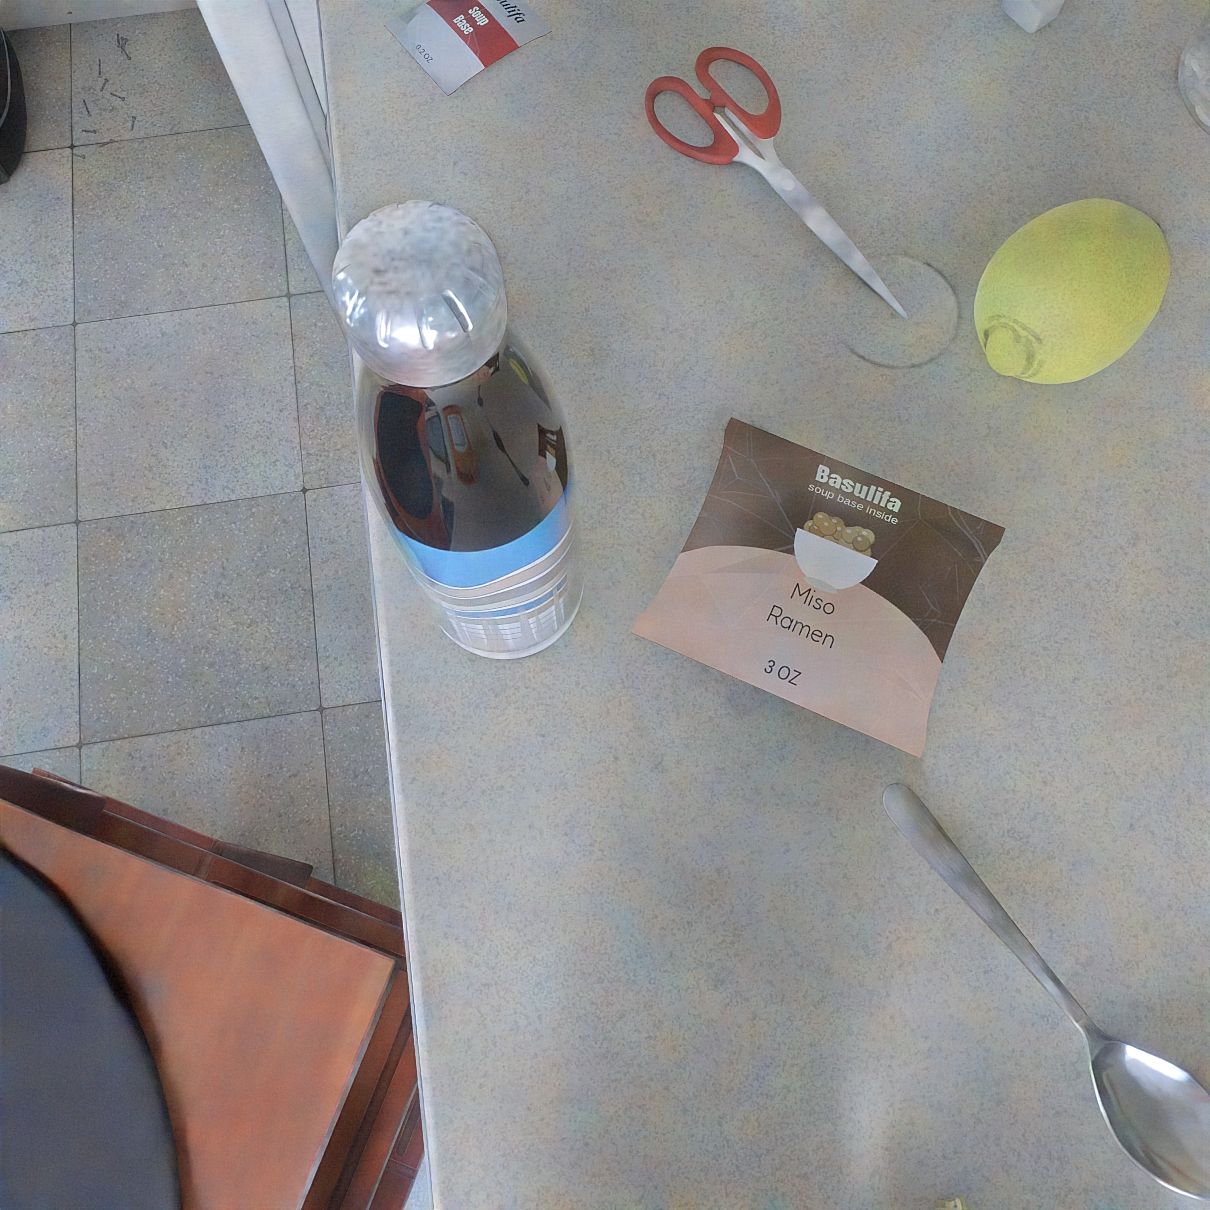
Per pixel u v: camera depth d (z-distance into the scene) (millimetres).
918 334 556
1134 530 526
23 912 643
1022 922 474
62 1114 612
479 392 297
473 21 606
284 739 1414
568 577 437
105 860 666
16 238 1631
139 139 1682
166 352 1576
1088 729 498
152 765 1405
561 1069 457
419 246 262
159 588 1474
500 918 475
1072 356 497
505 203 579
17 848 668
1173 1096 448
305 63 942
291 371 1567
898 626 480
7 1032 624
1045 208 578
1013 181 583
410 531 354
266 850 1374
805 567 485
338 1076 631
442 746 496
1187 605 515
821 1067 457
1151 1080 452
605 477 534
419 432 304
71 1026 625
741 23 613
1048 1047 459
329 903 970
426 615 514
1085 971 468
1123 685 504
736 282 565
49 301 1600
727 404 545
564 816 487
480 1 611
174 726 1420
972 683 504
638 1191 444
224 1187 614
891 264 568
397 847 487
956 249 571
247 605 1467
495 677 505
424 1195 1262
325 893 1284
